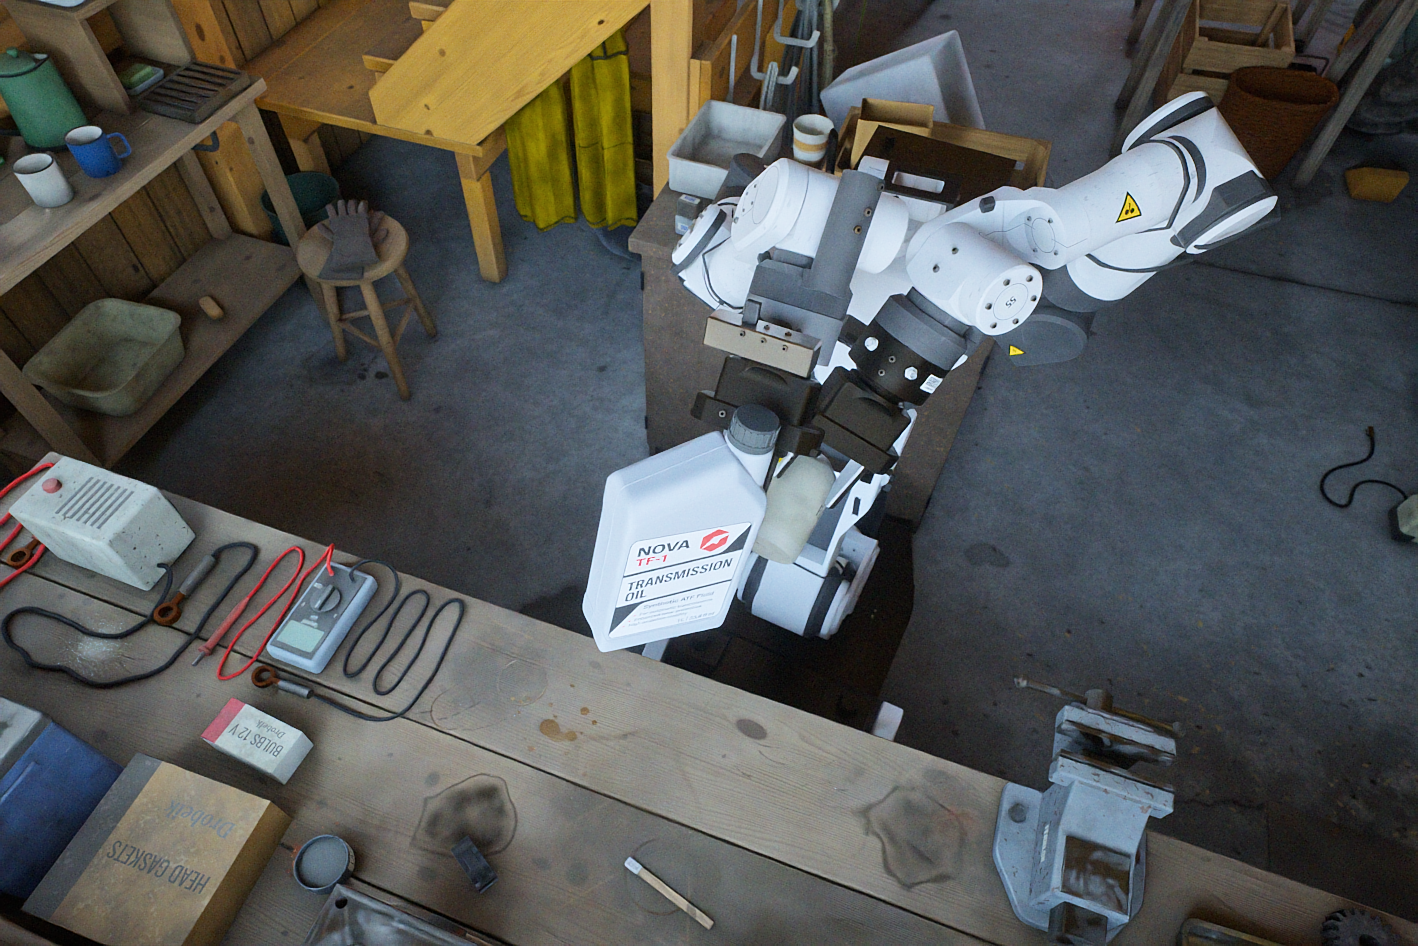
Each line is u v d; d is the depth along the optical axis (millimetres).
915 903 1008
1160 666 2128
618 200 2641
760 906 1006
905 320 766
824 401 820
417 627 1224
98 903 941
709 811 1071
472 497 2443
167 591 1241
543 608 2231
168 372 2354
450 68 2369
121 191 1963
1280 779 1964
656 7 1926
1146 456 2523
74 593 1259
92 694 1166
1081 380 2705
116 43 2280
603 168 2606
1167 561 2309
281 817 1038
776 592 1549
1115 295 980
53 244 1852
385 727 1137
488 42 2266
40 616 1237
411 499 2439
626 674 1180
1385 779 1965
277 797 1083
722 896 1013
